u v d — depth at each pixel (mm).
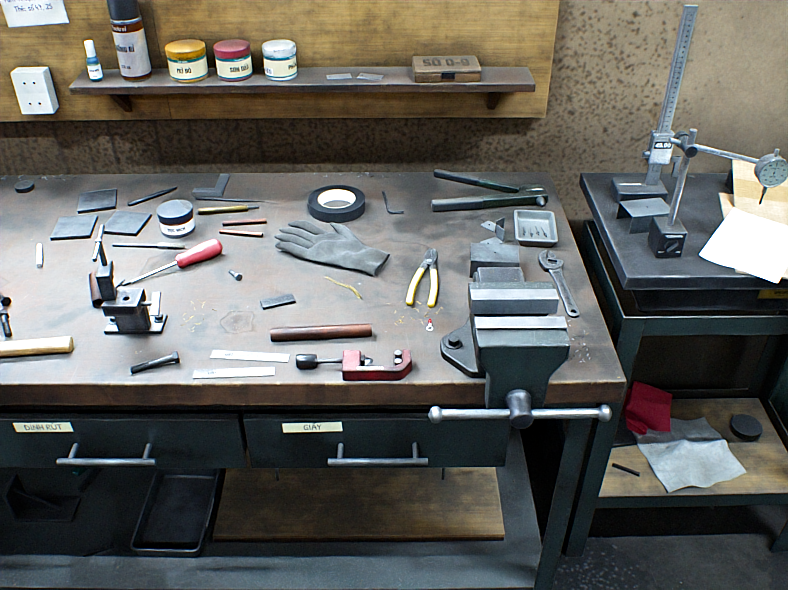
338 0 1505
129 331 1279
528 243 1497
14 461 1315
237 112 1648
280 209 1617
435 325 1305
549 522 1462
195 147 1734
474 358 1213
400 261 1460
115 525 1735
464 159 1760
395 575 1636
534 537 1714
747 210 1524
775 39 1590
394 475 1824
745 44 1597
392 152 1748
